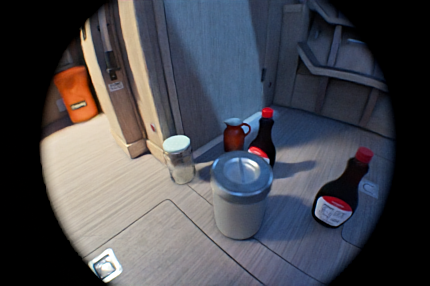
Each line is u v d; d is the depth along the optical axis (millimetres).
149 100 490
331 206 345
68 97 917
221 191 291
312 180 534
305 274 303
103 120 1038
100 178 576
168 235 398
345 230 374
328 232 378
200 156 671
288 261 333
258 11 659
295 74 947
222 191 289
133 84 529
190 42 477
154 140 624
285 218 425
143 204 480
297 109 1053
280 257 342
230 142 631
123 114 584
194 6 436
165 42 417
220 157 362
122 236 392
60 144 800
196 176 575
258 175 314
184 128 590
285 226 406
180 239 390
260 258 344
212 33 526
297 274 306
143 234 399
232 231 356
